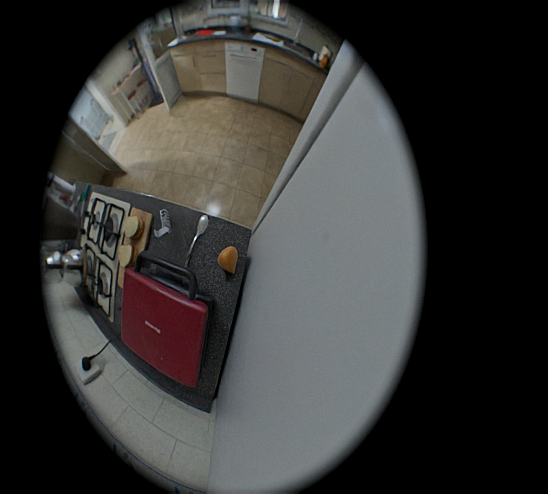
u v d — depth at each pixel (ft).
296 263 0.326
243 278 1.655
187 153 4.628
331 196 0.202
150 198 1.355
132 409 0.558
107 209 1.328
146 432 0.458
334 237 0.182
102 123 4.823
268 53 2.407
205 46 2.427
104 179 4.636
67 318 0.585
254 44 2.212
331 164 0.202
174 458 0.380
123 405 0.522
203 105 4.953
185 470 0.322
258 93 4.269
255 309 0.664
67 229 1.004
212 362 1.187
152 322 0.856
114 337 1.027
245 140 4.689
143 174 4.568
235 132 4.733
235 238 1.310
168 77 3.597
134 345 0.827
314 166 0.286
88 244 1.274
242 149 4.638
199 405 0.994
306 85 2.925
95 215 1.246
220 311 1.243
